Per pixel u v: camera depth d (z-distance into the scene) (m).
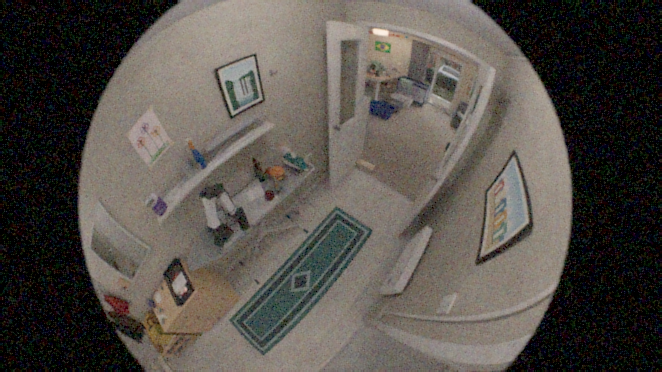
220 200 0.830
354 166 2.530
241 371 0.949
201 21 0.211
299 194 2.112
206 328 1.129
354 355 1.165
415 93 3.728
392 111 3.304
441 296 0.528
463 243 0.627
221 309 1.242
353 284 1.620
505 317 0.111
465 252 0.560
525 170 0.247
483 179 0.684
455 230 0.816
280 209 1.944
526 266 0.131
